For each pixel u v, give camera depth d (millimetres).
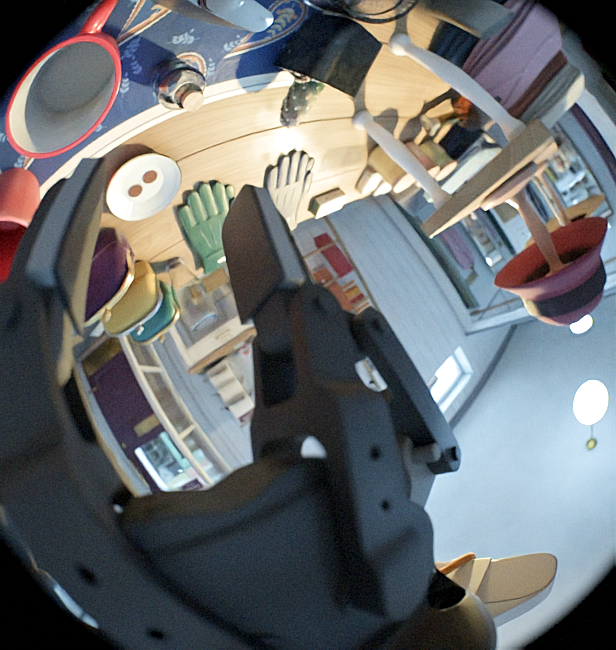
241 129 226
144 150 163
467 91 147
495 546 644
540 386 1526
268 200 59
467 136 487
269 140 274
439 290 2514
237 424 1721
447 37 128
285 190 403
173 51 77
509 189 218
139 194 205
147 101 112
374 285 2298
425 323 2356
